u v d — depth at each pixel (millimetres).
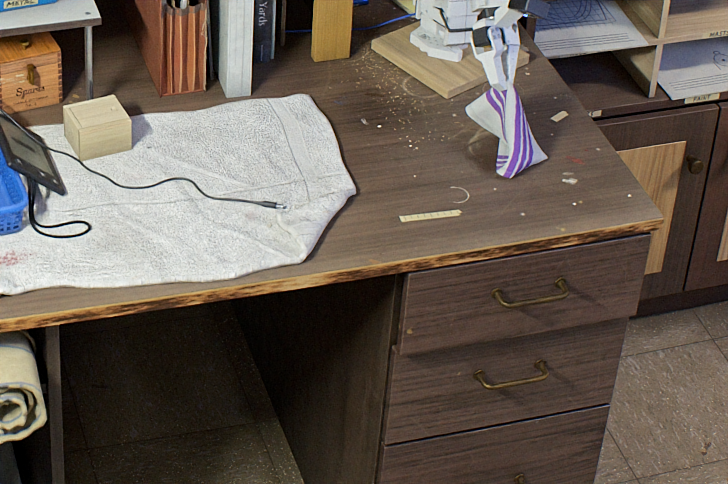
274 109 2685
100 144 2587
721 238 3257
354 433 2730
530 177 2531
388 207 2485
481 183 2523
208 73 2778
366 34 2866
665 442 3103
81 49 2853
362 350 2641
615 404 3194
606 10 3099
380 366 2561
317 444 2954
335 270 2375
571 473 2710
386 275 2487
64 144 2629
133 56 2831
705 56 3188
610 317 2521
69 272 2377
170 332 3417
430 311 2445
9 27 2582
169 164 2578
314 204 2466
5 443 2752
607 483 3029
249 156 2589
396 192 2513
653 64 3052
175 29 2681
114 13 2942
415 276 2406
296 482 3073
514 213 2462
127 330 3426
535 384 2588
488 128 2614
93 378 3316
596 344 2570
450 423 2595
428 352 2510
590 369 2595
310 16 2917
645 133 3087
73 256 2407
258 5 2748
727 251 3278
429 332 2465
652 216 2443
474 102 2605
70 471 3116
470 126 2642
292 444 3122
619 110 3074
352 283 2655
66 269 2385
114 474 3106
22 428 2358
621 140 3084
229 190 2522
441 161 2571
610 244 2446
